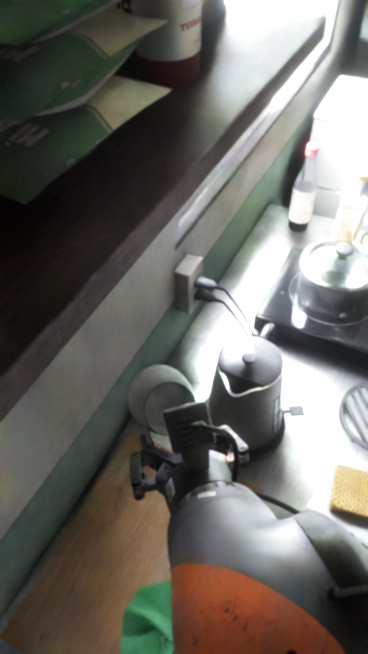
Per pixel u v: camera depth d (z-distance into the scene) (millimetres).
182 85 393
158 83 390
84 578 847
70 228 275
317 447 1009
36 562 869
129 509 926
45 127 290
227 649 306
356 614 325
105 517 916
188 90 395
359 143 1523
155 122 359
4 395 212
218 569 349
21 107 244
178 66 381
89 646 780
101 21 306
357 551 339
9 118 238
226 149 364
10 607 821
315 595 323
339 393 1096
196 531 403
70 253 261
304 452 1002
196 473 488
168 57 374
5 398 214
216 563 355
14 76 248
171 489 495
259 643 303
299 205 1406
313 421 1049
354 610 325
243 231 1414
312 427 1040
